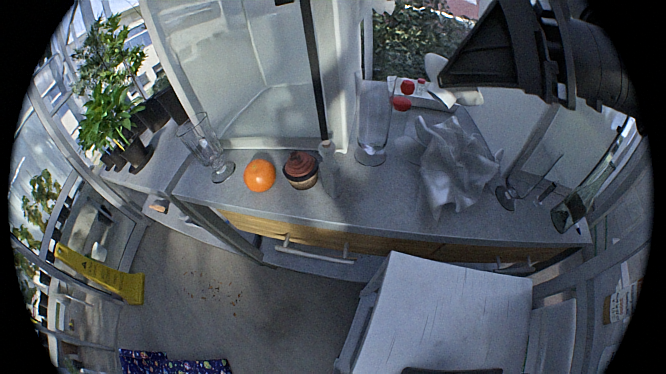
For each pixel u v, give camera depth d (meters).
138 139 0.445
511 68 0.065
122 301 0.801
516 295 0.182
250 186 0.310
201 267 1.055
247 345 0.772
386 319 0.212
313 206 0.313
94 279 0.456
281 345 0.779
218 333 0.801
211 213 0.503
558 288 0.140
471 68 0.091
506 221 0.251
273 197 0.331
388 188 0.319
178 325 0.798
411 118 0.440
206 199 0.347
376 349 0.190
